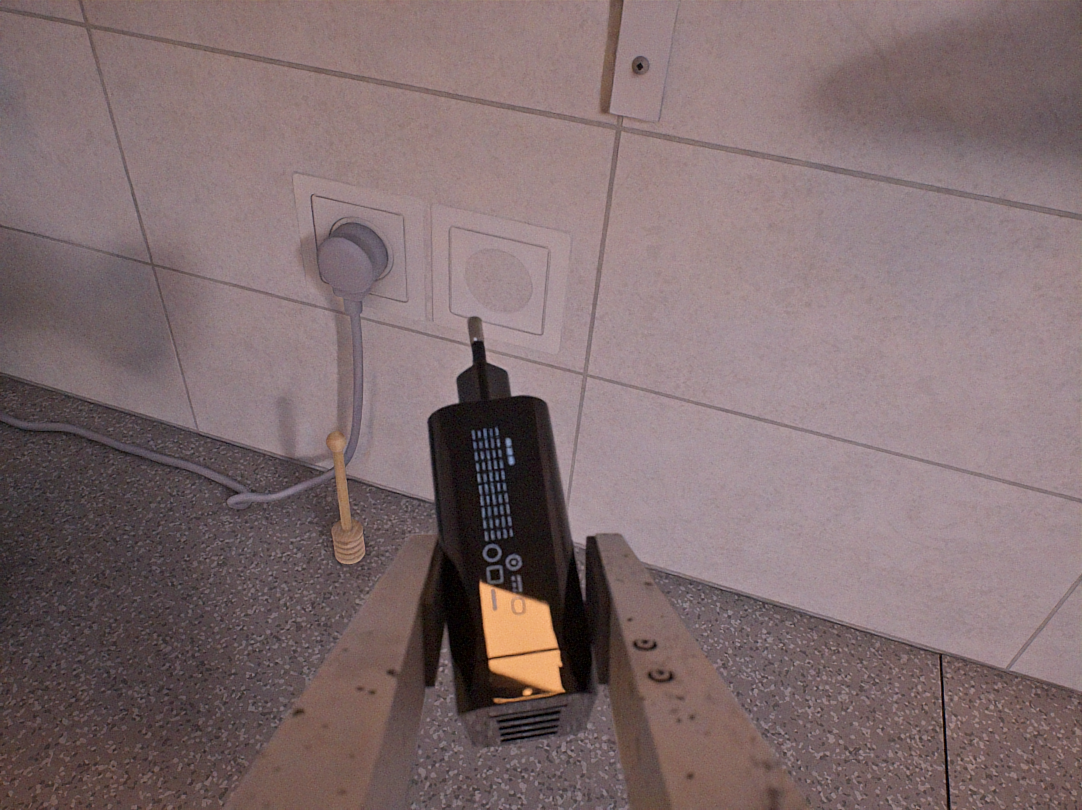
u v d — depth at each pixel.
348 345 0.539
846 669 0.525
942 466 0.453
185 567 0.550
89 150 0.505
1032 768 0.483
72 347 0.633
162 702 0.478
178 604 0.528
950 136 0.350
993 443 0.434
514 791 0.453
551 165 0.416
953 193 0.364
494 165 0.426
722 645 0.533
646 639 0.132
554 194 0.425
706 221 0.408
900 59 0.338
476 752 0.468
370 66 0.414
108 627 0.513
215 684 0.489
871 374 0.432
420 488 0.606
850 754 0.482
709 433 0.490
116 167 0.507
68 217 0.547
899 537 0.493
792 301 0.420
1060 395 0.406
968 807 0.463
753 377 0.456
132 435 0.640
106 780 0.443
